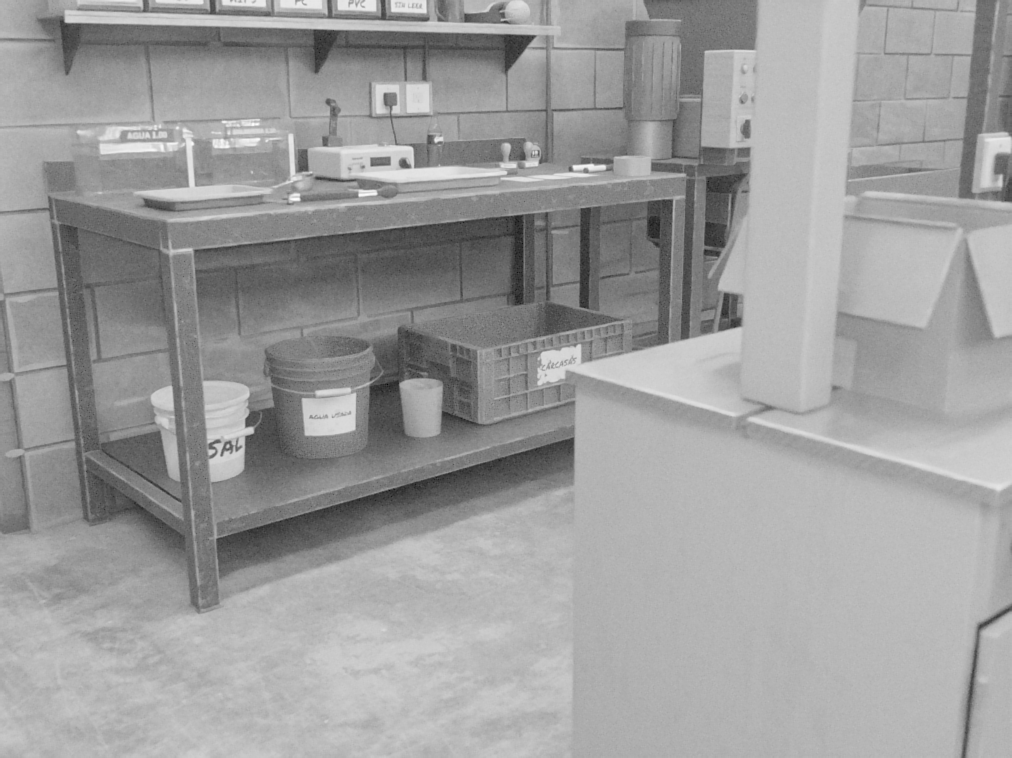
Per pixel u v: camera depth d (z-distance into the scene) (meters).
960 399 1.275
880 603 1.163
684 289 3.384
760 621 1.294
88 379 2.831
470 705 2.069
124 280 2.910
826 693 1.238
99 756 1.920
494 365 3.037
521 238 3.701
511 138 3.632
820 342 1.246
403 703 2.077
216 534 2.424
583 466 1.485
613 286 4.101
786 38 1.179
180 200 2.331
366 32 3.224
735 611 1.321
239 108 3.018
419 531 2.864
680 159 3.462
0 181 2.659
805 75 1.169
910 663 1.148
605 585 1.493
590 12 3.767
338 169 2.972
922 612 1.127
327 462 2.775
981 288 1.204
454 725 2.005
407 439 2.948
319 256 3.273
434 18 3.367
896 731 1.176
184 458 2.349
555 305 3.578
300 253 3.226
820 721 1.251
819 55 1.153
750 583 1.296
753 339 1.281
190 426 2.328
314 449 2.786
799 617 1.249
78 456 2.889
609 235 4.035
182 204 2.353
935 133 5.339
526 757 1.910
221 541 2.809
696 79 3.624
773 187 1.224
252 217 2.326
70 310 2.767
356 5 2.931
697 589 1.363
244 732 1.988
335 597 2.503
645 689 1.467
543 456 3.425
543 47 3.667
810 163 1.183
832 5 1.140
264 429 3.039
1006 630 1.110
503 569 2.640
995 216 1.419
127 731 1.993
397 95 3.310
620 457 1.427
